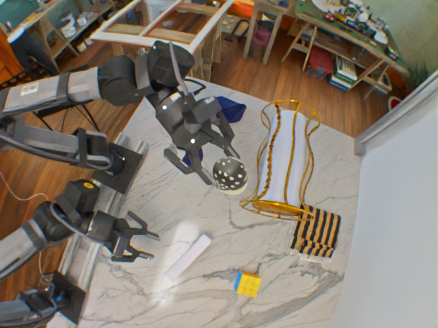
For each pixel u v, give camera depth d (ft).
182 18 7.353
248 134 2.235
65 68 5.867
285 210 1.525
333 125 5.811
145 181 1.925
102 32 3.305
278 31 7.542
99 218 1.201
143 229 1.421
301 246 1.736
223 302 1.553
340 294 1.598
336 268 1.734
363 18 4.400
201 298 1.551
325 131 2.367
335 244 1.697
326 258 1.763
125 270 1.570
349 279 1.594
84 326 1.247
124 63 0.888
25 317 0.643
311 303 1.581
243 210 1.910
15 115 0.661
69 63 5.977
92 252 1.517
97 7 5.865
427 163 1.143
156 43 0.871
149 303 1.475
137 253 1.344
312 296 1.611
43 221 0.831
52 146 1.047
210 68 5.413
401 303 0.855
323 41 5.723
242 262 1.717
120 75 0.839
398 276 1.030
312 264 1.745
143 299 1.483
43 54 4.025
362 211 1.884
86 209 1.140
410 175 1.324
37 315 0.734
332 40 5.860
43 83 0.708
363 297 1.277
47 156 0.927
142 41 3.201
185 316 1.465
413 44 5.295
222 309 1.524
